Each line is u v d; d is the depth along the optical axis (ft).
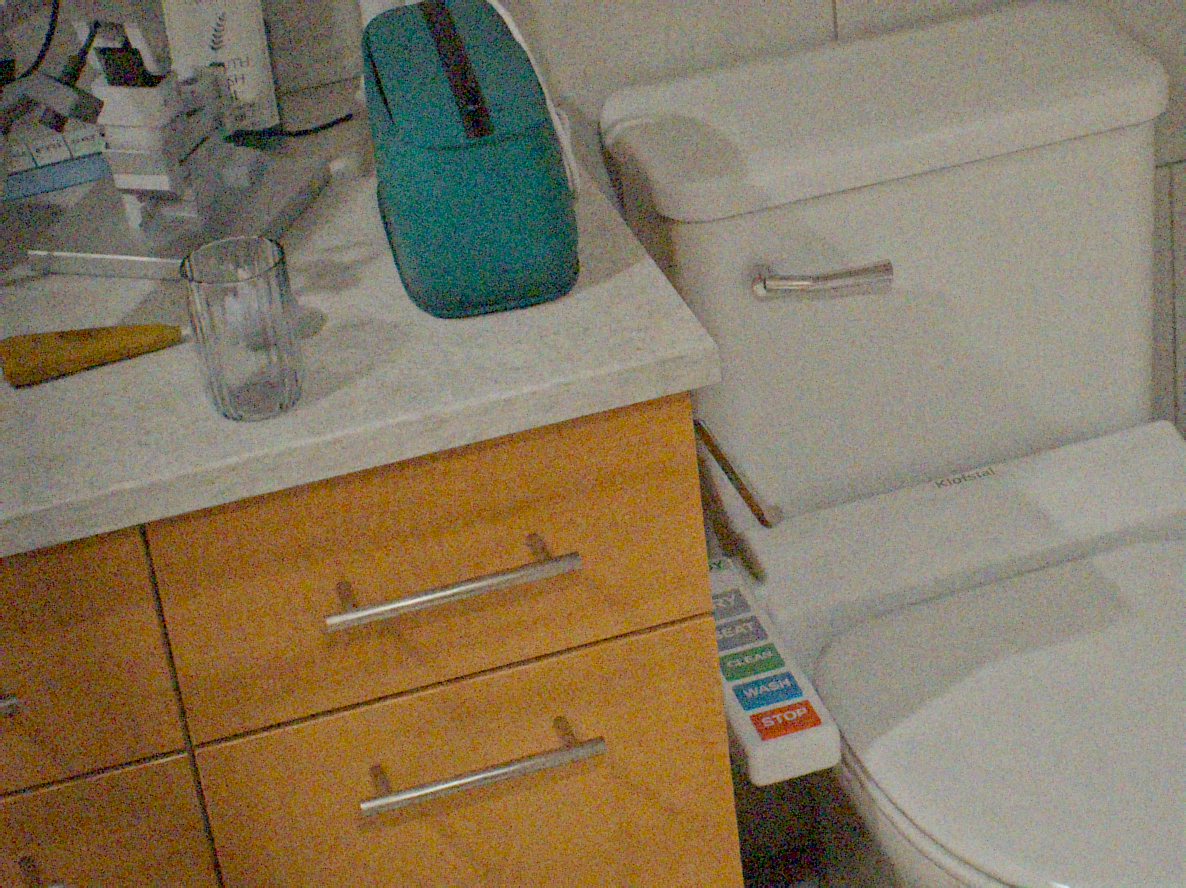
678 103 7.887
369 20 7.373
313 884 6.640
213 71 7.009
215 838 6.496
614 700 6.736
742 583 7.775
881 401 7.989
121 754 6.320
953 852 6.962
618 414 6.434
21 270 6.850
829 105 7.818
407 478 6.306
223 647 6.307
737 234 7.604
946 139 7.683
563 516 6.487
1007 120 7.735
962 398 8.083
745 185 7.522
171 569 6.185
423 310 6.516
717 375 6.384
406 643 6.472
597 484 6.486
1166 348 9.113
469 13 6.861
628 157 7.725
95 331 6.391
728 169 7.533
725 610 7.653
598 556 6.562
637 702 6.761
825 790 8.432
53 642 6.151
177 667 6.286
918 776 7.148
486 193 6.375
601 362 6.302
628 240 6.792
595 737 6.612
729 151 7.609
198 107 6.936
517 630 6.564
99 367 6.413
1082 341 8.150
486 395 6.209
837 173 7.606
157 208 6.919
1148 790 7.020
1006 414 8.161
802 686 7.397
